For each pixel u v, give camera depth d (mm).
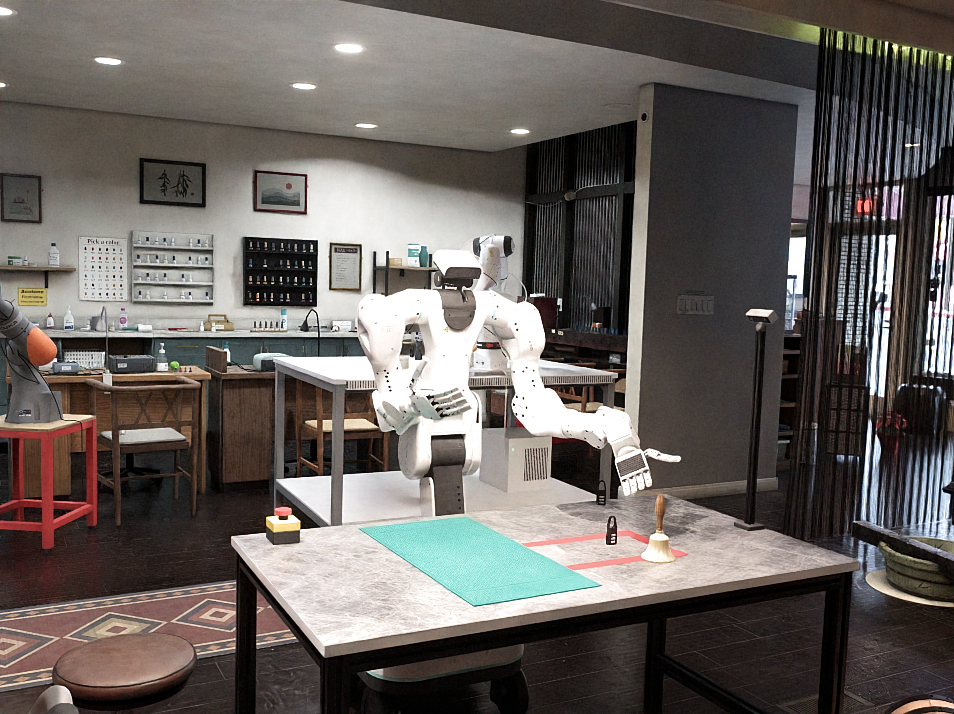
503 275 4868
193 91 6340
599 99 6182
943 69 5271
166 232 7550
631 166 7687
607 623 1947
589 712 2984
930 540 4535
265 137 7851
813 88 5691
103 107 7078
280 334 7629
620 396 7728
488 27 4511
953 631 3803
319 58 5263
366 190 8315
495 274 4636
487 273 4630
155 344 7195
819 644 3618
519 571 2097
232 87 6162
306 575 2032
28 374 4609
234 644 3433
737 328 6107
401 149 8434
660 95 5636
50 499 4462
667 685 3204
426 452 2728
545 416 2719
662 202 5721
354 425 5819
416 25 4515
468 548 2265
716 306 6004
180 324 7643
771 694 3158
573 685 3180
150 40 4972
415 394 2298
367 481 5201
